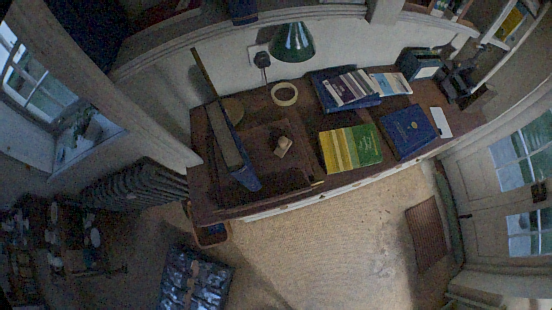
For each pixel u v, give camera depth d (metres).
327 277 1.193
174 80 0.512
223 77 0.584
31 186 0.480
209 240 1.290
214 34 0.219
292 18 0.230
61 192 0.778
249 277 1.206
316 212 1.357
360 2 0.219
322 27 0.486
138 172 0.795
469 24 0.240
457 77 0.589
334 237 1.291
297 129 0.609
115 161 0.785
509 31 0.222
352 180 0.566
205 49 0.452
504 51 0.347
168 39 0.203
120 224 1.314
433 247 1.189
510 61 0.354
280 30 0.375
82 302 0.908
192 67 0.495
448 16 0.241
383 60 0.694
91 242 1.017
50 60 0.088
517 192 0.563
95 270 0.928
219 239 1.294
